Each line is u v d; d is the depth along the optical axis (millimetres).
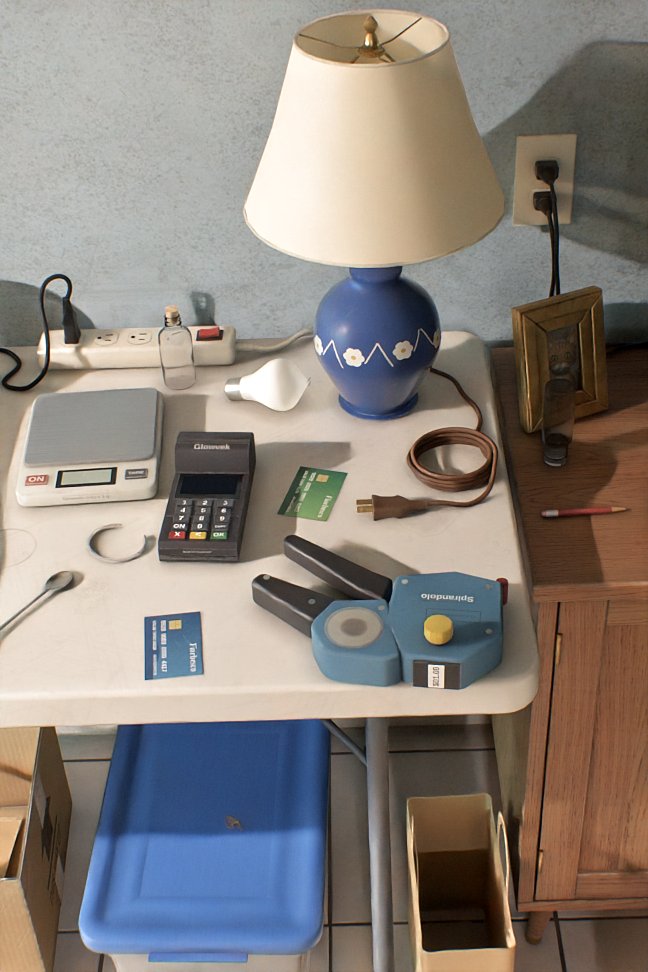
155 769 1880
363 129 1316
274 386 1562
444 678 1229
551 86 1575
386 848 1621
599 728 1569
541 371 1583
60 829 1991
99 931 1676
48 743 1940
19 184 1647
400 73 1301
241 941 1657
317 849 1760
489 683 1250
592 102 1587
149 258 1708
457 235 1369
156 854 1770
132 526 1444
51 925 1881
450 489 1466
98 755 2176
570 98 1584
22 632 1323
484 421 1568
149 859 1764
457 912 1922
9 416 1615
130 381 1664
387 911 1607
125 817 1819
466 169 1369
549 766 1599
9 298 1742
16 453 1556
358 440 1549
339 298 1511
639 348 1751
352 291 1503
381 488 1478
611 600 1442
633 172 1639
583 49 1549
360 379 1516
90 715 1272
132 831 1800
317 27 1404
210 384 1652
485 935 1892
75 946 1904
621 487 1528
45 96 1581
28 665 1287
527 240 1693
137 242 1694
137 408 1571
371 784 1595
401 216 1342
